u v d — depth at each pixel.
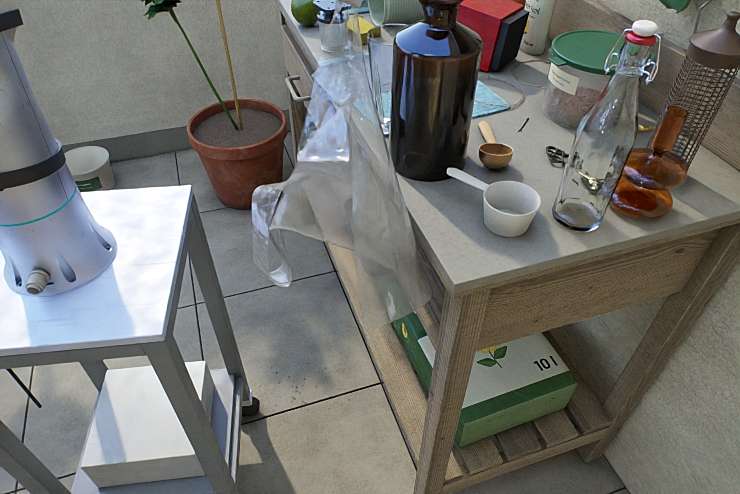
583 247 0.692
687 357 1.051
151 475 1.104
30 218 0.689
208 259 1.042
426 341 1.246
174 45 2.118
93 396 1.517
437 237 0.705
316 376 1.567
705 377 1.019
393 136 0.782
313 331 1.686
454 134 0.747
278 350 1.633
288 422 1.461
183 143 2.408
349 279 1.553
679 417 1.109
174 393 0.811
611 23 0.995
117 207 0.904
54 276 0.751
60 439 1.423
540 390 1.157
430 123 0.727
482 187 0.716
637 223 0.727
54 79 2.059
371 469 1.368
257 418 1.470
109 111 2.208
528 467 1.373
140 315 0.734
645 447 1.234
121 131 2.281
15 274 0.755
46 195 0.689
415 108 0.719
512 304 0.790
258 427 1.450
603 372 1.324
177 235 0.853
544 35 1.091
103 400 1.151
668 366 1.106
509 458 1.170
